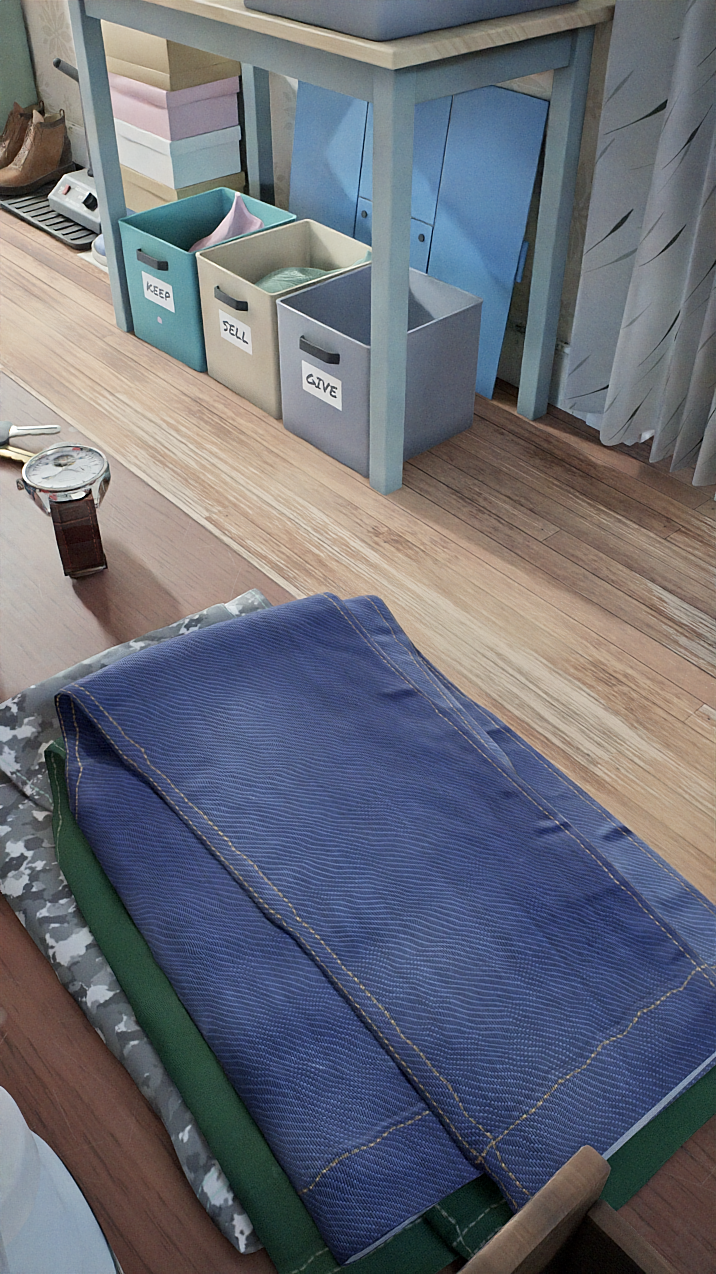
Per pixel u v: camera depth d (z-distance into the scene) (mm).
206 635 430
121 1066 329
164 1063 320
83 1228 217
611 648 1648
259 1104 299
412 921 338
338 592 1749
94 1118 317
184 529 537
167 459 2047
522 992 322
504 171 1989
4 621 485
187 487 1976
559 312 2092
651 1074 311
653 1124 309
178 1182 303
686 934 356
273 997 321
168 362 2338
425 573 1786
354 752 392
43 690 427
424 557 1818
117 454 2062
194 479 1996
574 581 1769
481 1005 318
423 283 2044
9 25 3090
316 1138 289
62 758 404
